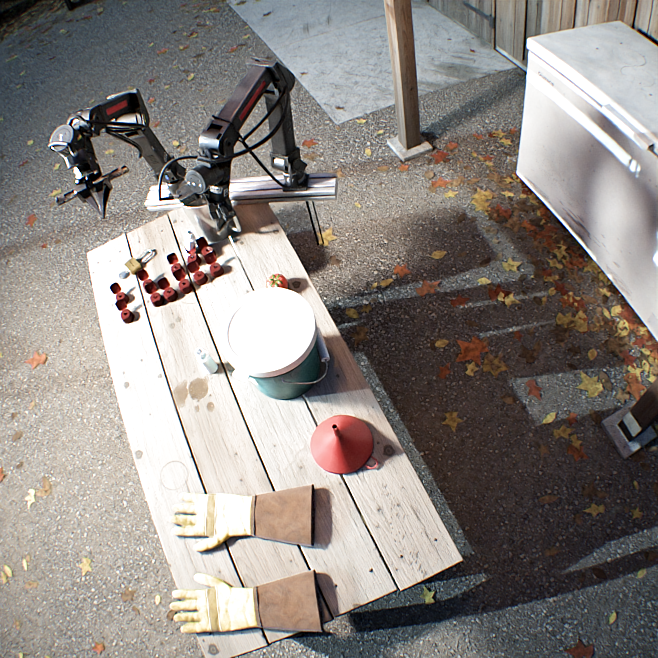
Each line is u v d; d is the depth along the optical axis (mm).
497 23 3033
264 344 1172
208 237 1582
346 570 1093
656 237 1759
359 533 1131
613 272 2144
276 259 1534
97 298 1574
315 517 1163
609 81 1693
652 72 1708
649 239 1806
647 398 1611
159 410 1353
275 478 1222
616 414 1909
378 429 1245
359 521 1144
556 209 2372
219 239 1594
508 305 2252
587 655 1500
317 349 1372
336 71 3296
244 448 1269
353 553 1110
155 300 1501
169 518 1194
